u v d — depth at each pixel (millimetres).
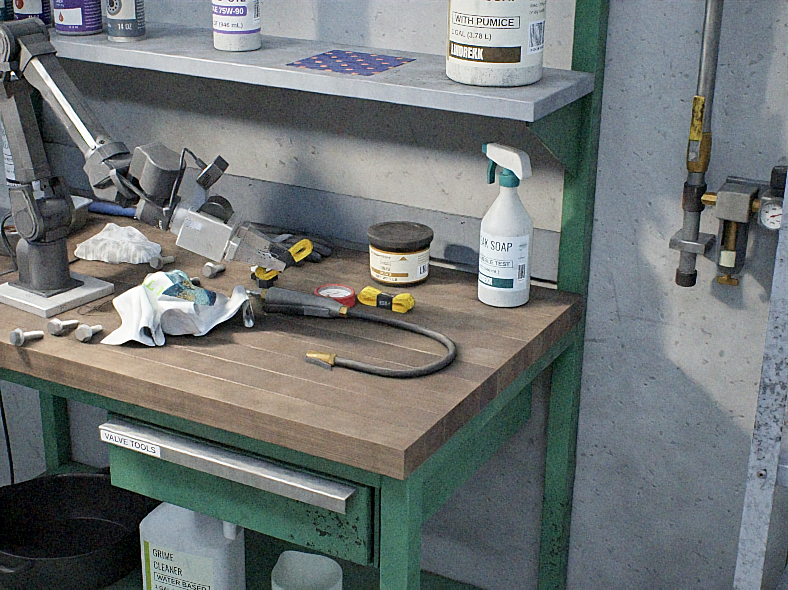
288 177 2496
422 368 1888
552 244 2248
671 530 2337
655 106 2100
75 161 2724
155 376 1877
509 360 1955
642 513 2355
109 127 2674
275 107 2459
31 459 3128
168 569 2403
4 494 2711
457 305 2155
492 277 2133
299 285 2230
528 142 2229
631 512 2365
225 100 2510
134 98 2618
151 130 2623
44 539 2711
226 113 2519
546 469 2363
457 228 2329
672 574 2365
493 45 1933
